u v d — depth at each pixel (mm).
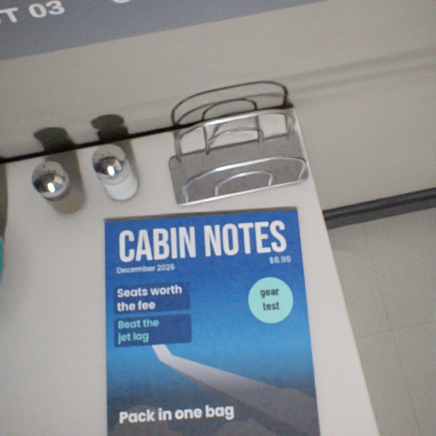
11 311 604
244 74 583
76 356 593
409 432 1279
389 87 692
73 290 610
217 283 608
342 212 1260
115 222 625
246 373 584
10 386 585
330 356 593
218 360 588
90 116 601
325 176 1005
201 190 635
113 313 600
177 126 671
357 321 1341
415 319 1342
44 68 497
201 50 522
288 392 580
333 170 980
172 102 609
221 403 577
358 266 1374
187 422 572
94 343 596
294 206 634
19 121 579
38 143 637
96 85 543
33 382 586
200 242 619
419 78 685
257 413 575
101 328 600
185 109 632
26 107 555
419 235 1394
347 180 1062
